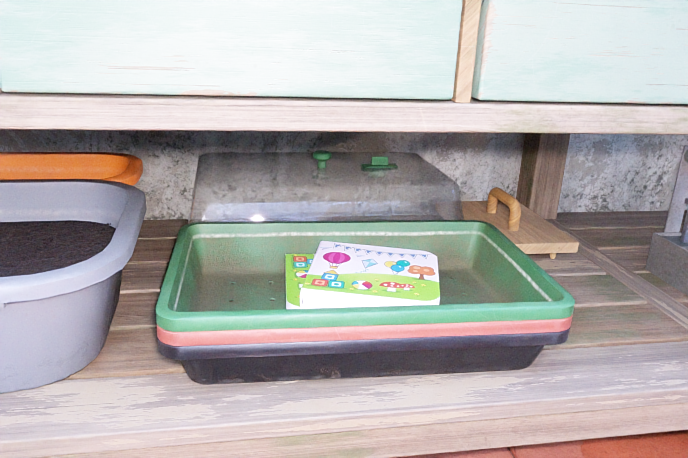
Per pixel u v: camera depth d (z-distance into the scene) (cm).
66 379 56.3
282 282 70.6
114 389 54.5
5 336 50.1
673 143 113.6
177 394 54.2
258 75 41.5
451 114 45.1
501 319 54.6
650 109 48.0
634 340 67.0
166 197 99.8
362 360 56.1
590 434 58.6
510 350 57.9
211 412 52.1
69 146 94.3
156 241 88.4
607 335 67.7
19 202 72.0
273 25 40.6
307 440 52.9
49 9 37.9
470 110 45.3
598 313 72.7
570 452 68.4
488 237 74.4
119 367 57.8
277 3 40.2
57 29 38.4
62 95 40.7
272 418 51.7
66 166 89.9
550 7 43.5
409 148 104.7
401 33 42.3
